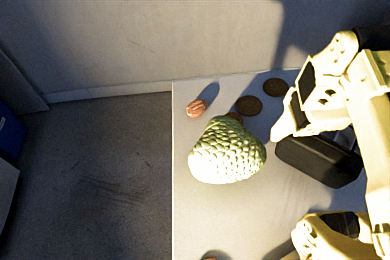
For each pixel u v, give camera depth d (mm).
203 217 357
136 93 1729
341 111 205
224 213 357
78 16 1220
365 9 1245
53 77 1569
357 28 141
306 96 191
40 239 1233
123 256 1167
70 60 1465
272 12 1271
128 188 1355
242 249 329
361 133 133
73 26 1268
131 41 1385
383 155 114
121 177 1394
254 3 1225
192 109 444
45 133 1617
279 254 321
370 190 120
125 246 1192
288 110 244
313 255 245
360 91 130
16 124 1532
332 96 183
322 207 349
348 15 1274
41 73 1527
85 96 1726
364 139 130
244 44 1444
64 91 1681
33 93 1569
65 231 1251
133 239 1207
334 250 159
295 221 342
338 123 208
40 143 1575
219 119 333
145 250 1175
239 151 304
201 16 1278
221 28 1346
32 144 1577
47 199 1357
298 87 208
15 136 1516
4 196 1196
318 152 263
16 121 1533
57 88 1658
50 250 1200
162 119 1594
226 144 305
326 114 205
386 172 111
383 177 111
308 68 183
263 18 1302
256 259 321
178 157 413
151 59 1501
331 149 260
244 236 338
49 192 1380
